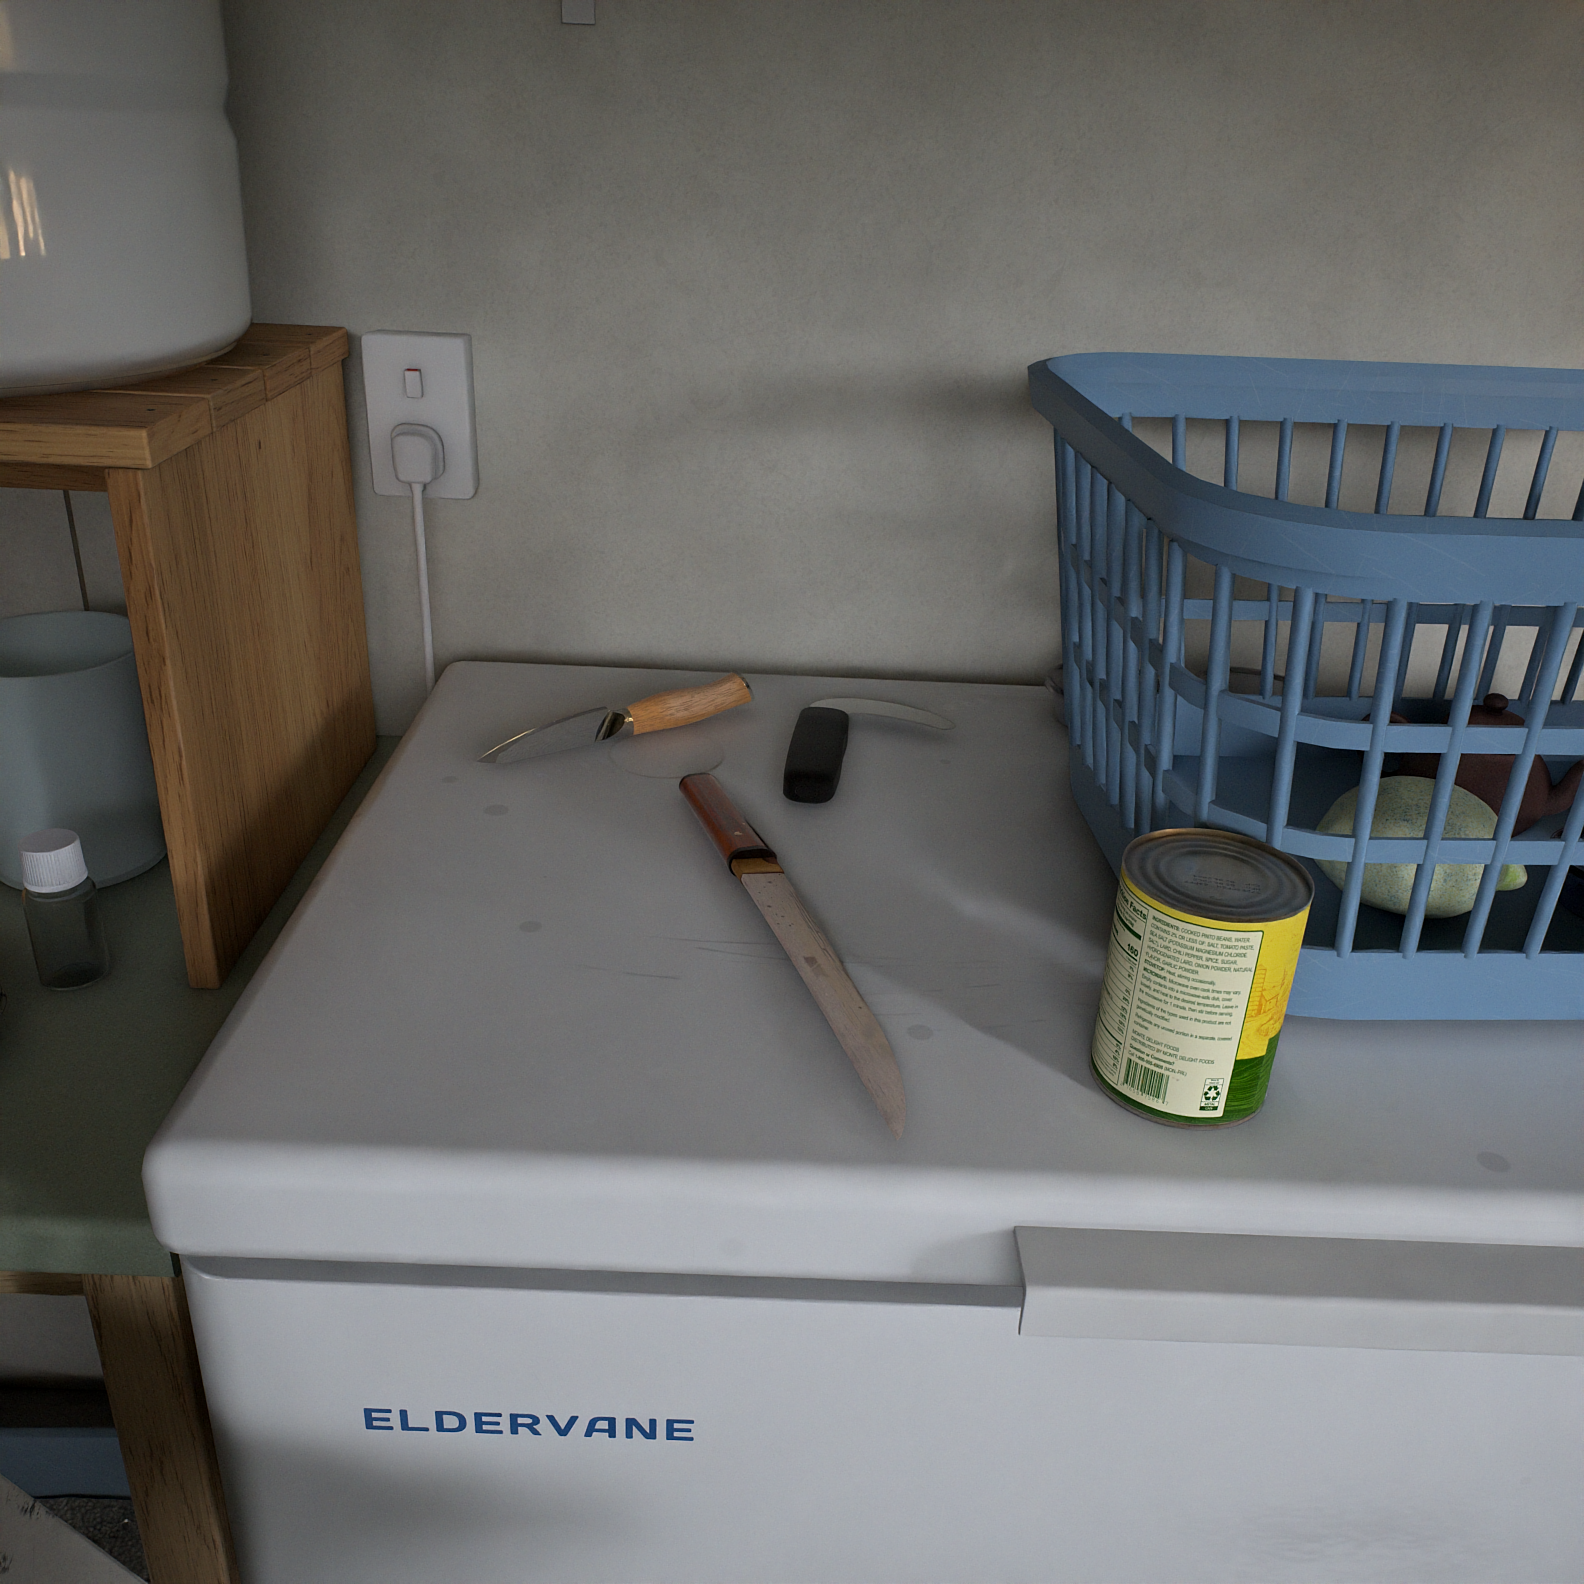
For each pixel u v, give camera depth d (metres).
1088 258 0.997
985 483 1.066
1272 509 0.531
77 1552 0.511
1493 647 0.921
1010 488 1.068
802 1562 0.657
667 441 1.053
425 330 1.020
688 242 0.993
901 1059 0.629
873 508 1.075
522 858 0.776
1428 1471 0.629
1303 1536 0.648
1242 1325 0.540
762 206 0.983
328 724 1.004
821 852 0.798
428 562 1.095
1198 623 1.113
